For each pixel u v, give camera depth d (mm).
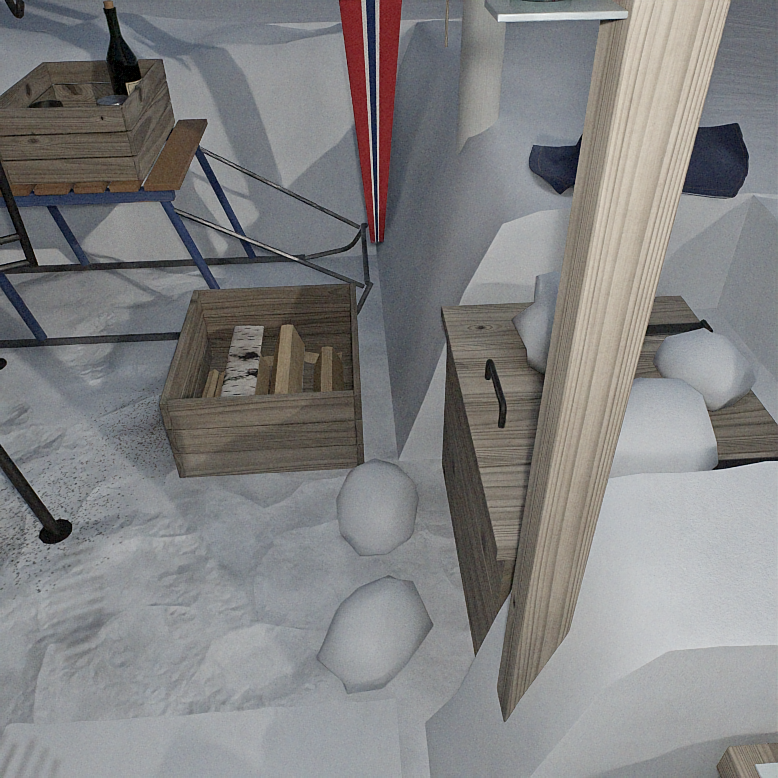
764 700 649
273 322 1696
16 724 1041
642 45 359
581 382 495
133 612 1188
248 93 2016
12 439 1534
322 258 2169
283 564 1263
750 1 2968
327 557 1273
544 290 1076
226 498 1390
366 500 1269
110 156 1529
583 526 593
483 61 1343
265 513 1358
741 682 625
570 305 475
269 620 1173
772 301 1106
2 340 1799
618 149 392
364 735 1022
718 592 625
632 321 466
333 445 1412
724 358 969
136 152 1527
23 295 2016
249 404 1328
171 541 1306
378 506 1261
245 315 1685
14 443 1524
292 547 1292
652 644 598
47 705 1063
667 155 396
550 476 554
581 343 474
